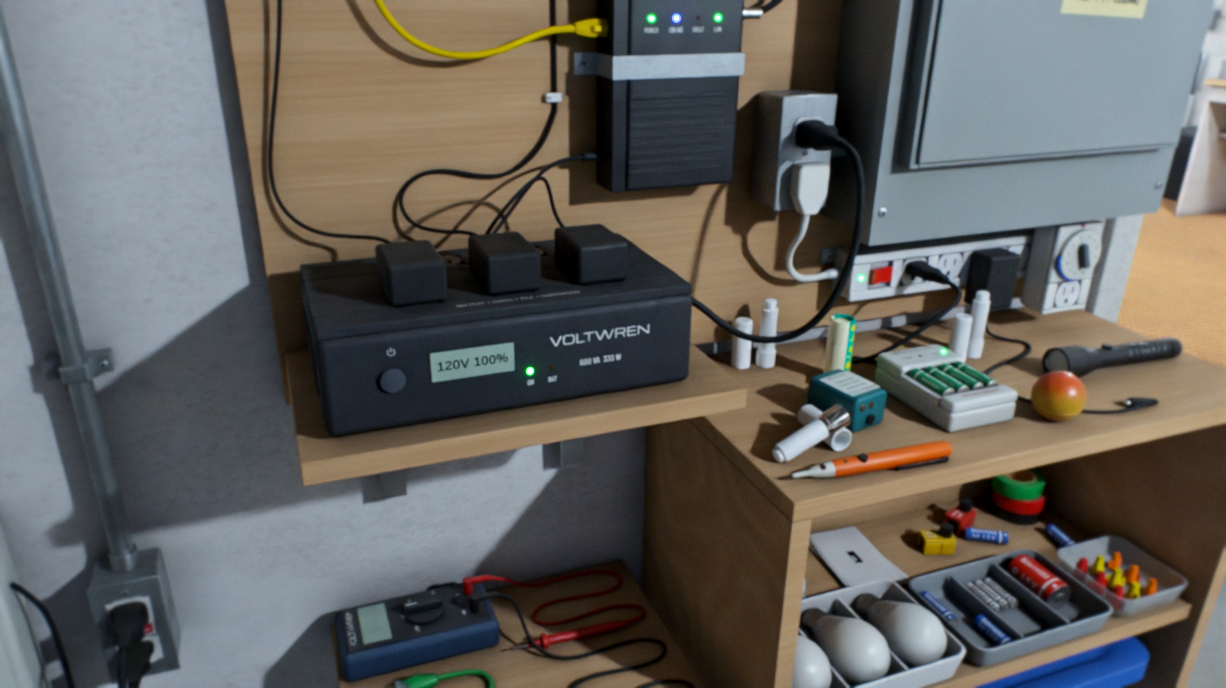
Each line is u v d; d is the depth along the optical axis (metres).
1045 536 1.095
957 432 0.793
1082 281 0.986
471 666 0.856
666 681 0.837
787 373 0.905
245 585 0.857
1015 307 1.091
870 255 0.912
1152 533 1.015
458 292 0.660
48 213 0.657
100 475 0.738
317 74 0.694
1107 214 0.933
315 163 0.718
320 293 0.655
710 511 0.831
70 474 0.759
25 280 0.691
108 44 0.653
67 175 0.675
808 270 0.935
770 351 0.911
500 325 0.633
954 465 0.740
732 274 0.903
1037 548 1.072
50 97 0.652
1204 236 4.590
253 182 0.707
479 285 0.674
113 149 0.679
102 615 0.765
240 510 0.827
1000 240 0.968
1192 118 5.432
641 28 0.731
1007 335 1.004
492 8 0.722
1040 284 0.979
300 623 0.895
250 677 0.898
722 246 0.886
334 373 0.602
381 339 0.606
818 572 1.026
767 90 0.839
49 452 0.746
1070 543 1.058
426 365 0.624
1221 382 0.894
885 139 0.797
